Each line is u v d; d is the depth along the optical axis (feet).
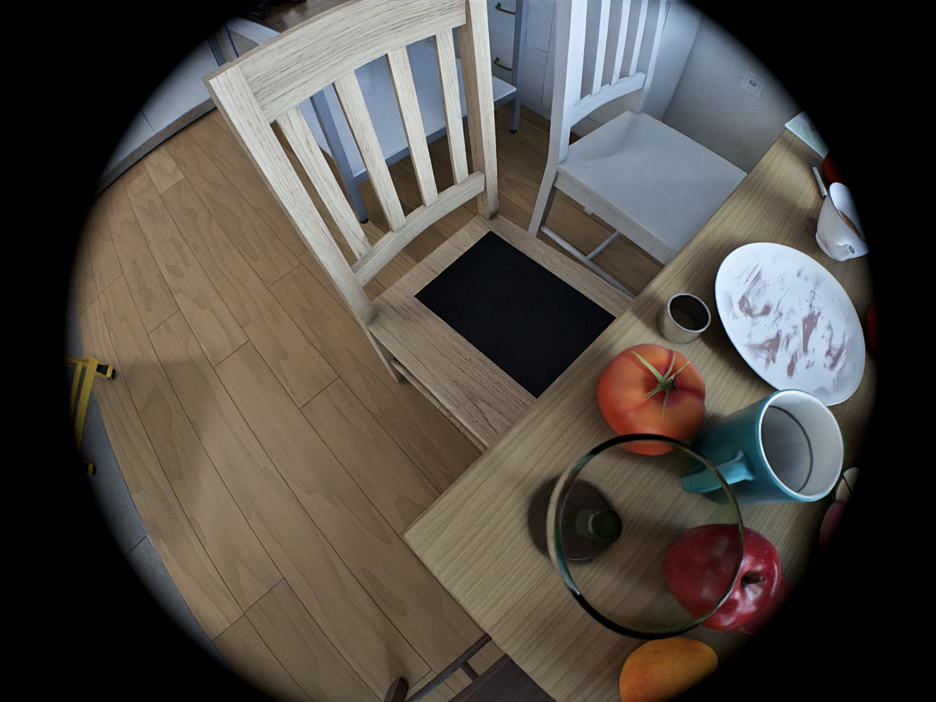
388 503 3.213
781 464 0.876
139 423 3.549
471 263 2.484
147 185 5.282
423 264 2.491
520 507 0.952
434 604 2.855
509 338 2.234
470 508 0.954
